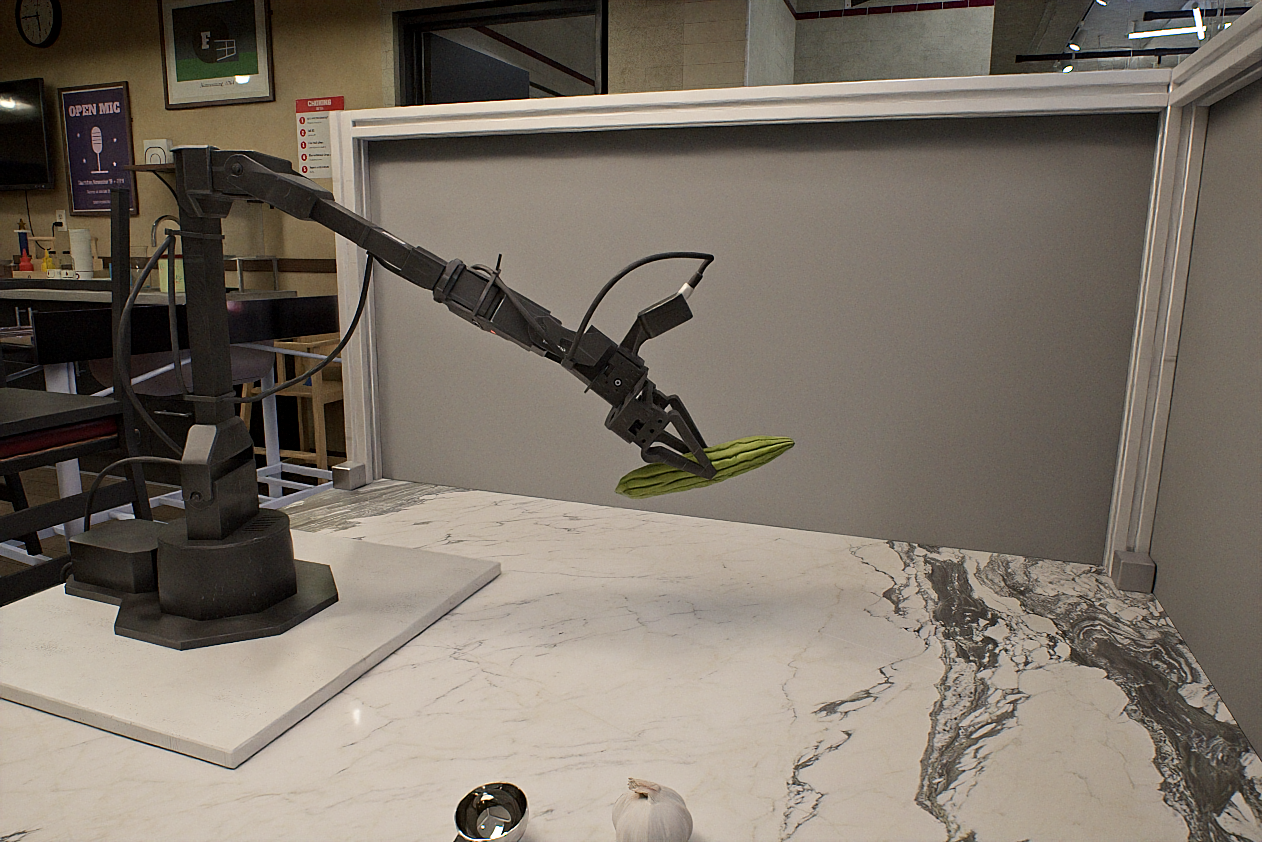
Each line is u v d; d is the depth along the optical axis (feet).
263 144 12.950
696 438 2.753
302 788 1.897
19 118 14.208
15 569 9.364
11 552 7.566
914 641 2.671
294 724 2.156
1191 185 2.893
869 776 1.971
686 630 2.735
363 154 4.132
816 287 3.534
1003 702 2.304
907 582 3.156
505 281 4.034
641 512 3.974
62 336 6.621
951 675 2.454
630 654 2.567
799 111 3.305
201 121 13.312
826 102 3.292
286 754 2.025
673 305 2.506
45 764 1.958
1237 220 2.501
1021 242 3.231
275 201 2.395
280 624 2.554
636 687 2.371
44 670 2.299
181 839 1.720
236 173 2.364
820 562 3.354
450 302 2.546
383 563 3.148
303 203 2.443
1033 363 3.294
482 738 2.110
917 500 3.547
